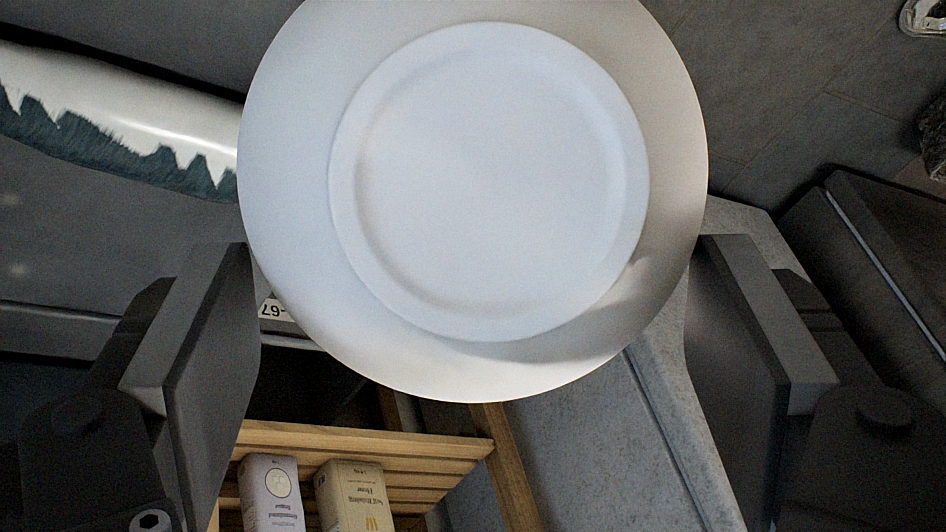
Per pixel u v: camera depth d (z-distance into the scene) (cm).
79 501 8.4
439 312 9.6
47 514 8.2
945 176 201.2
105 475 8.7
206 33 41.2
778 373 9.7
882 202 206.2
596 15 10.3
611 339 10.8
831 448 8.5
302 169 10.2
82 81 38.7
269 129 11.0
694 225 11.2
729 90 187.9
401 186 9.7
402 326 10.0
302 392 190.1
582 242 9.6
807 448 8.5
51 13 38.8
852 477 8.1
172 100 40.7
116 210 47.7
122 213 47.9
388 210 9.7
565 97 9.6
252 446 143.7
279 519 137.9
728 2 170.8
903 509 7.7
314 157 10.0
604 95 9.5
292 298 11.5
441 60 9.5
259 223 11.5
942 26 186.8
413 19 10.0
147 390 10.1
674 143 10.3
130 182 46.5
